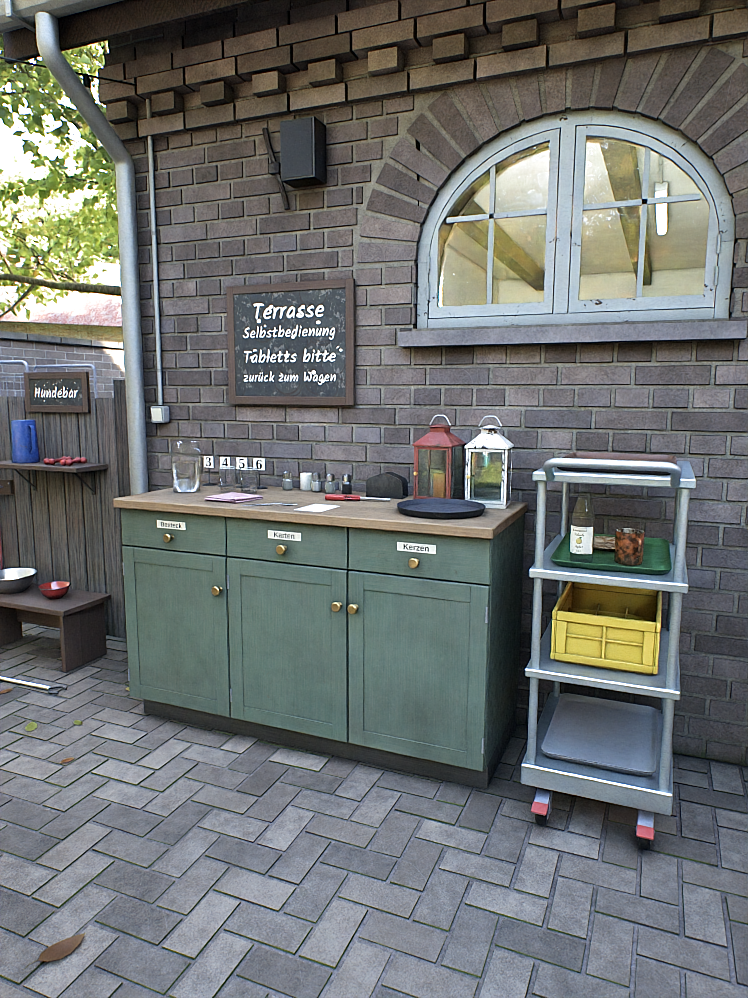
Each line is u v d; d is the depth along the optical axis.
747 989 1.528
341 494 2.760
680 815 2.164
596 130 2.380
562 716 2.366
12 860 1.934
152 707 2.813
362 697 2.343
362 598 2.292
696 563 2.422
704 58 2.208
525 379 2.557
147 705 2.822
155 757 2.490
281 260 2.874
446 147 2.554
